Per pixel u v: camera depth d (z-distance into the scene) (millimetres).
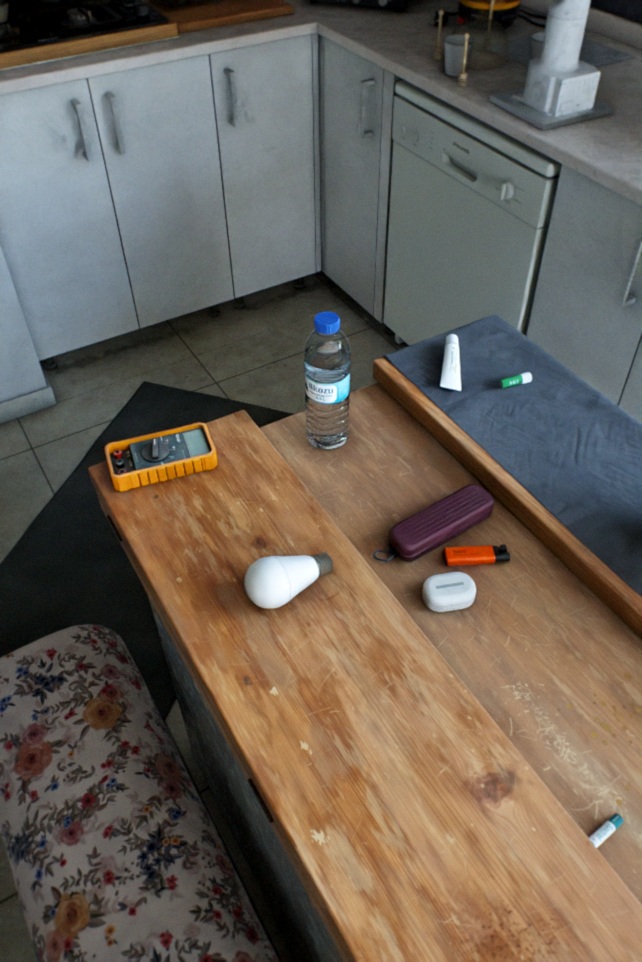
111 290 2457
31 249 2247
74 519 2129
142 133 2204
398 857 715
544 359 1225
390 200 2278
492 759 778
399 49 2068
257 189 2499
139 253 2428
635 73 1928
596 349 1785
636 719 844
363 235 2491
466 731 799
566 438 1101
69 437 2365
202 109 2249
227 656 863
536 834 727
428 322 2344
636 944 664
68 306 2416
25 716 1247
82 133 2083
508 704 858
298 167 2526
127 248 2397
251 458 1081
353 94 2247
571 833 728
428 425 1156
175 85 2169
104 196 2260
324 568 918
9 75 1963
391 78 2068
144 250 2430
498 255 1953
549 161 1702
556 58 1676
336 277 2758
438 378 1198
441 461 1123
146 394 2497
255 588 870
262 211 2559
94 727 1233
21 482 2235
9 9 1965
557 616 937
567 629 924
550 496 1024
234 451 1091
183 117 2235
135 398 2484
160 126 2218
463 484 1091
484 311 2087
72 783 1170
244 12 2236
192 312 2823
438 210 2097
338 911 684
